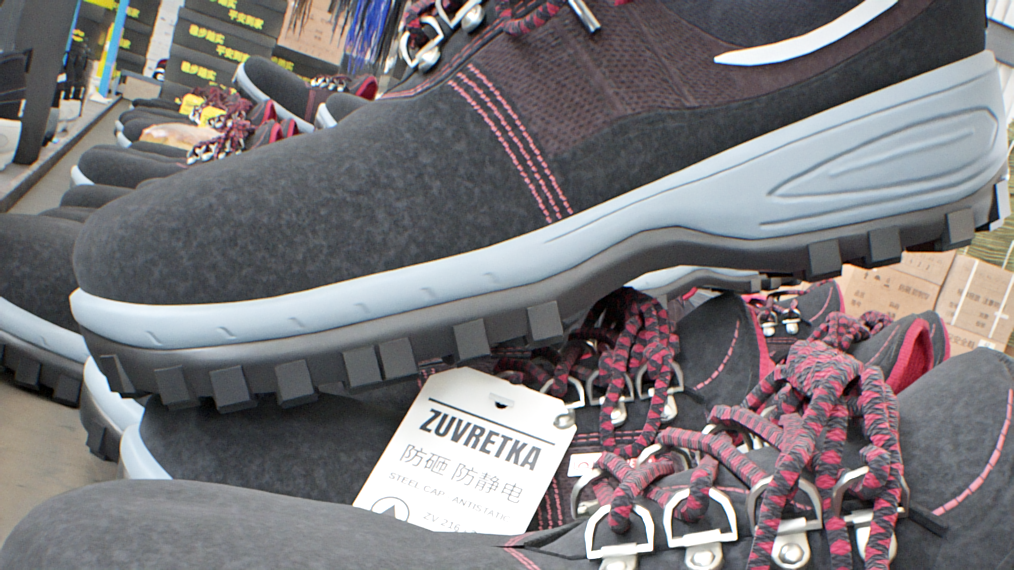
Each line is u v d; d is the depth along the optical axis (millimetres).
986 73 434
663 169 424
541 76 412
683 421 449
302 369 411
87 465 561
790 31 414
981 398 291
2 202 1201
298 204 408
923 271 6427
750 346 454
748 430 323
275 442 434
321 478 432
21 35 1561
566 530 323
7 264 626
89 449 584
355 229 411
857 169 425
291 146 421
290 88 2355
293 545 286
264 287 407
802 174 425
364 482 436
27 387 650
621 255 427
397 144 416
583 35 411
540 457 441
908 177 427
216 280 405
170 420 442
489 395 449
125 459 451
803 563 279
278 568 277
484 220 417
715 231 429
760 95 419
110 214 420
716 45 415
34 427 589
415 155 415
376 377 416
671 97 418
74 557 271
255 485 430
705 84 417
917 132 424
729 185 425
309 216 408
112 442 528
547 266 422
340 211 410
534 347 430
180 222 405
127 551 272
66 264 628
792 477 274
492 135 414
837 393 284
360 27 4606
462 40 418
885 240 432
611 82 415
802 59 417
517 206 419
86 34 3211
